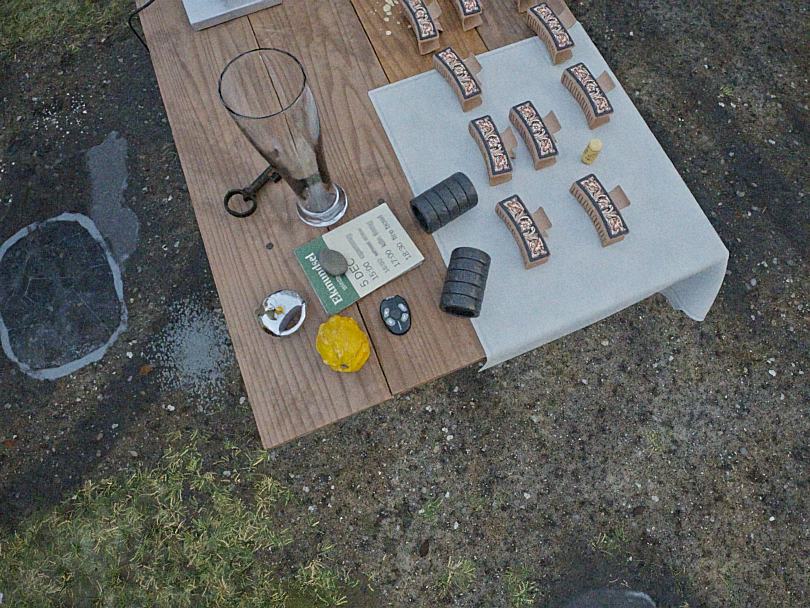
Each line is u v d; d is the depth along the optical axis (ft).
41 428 4.121
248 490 3.974
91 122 5.067
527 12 2.207
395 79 2.185
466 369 4.276
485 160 1.988
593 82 2.054
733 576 3.774
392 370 1.788
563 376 4.256
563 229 1.955
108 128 5.043
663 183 2.015
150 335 4.369
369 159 2.058
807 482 3.983
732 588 3.748
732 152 4.951
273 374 1.783
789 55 5.343
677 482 3.988
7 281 4.528
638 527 3.886
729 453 4.056
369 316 1.850
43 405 4.180
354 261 1.880
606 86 2.046
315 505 3.940
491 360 1.858
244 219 1.974
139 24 5.472
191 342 4.343
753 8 5.553
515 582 3.769
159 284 4.517
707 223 1.952
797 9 5.564
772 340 4.351
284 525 3.894
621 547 3.842
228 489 3.976
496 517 3.912
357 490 3.975
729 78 5.237
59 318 4.418
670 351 4.322
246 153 2.069
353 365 1.642
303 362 1.797
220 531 3.880
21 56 5.354
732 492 3.963
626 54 5.332
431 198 1.798
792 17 5.521
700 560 3.811
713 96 5.163
